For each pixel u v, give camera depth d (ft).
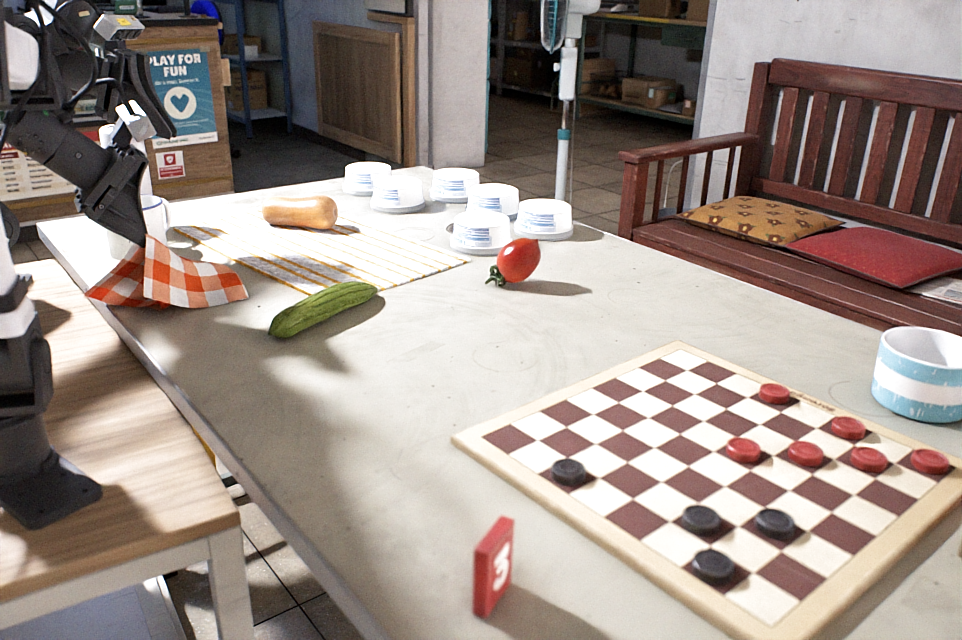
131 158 3.183
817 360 3.226
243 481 2.485
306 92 17.895
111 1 20.318
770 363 3.192
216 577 2.501
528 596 1.997
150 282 3.390
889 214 8.625
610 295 3.803
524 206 4.570
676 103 20.340
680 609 1.968
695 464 2.479
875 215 8.749
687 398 2.852
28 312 2.489
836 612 1.931
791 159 9.653
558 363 3.151
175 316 3.474
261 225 4.611
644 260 4.258
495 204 4.773
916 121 8.214
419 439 2.634
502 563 1.938
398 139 14.863
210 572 2.554
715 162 10.522
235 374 3.010
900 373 2.787
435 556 2.122
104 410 2.976
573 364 3.146
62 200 11.582
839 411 2.793
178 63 11.920
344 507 2.301
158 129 3.879
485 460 2.482
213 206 4.980
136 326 3.373
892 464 2.503
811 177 9.268
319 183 5.534
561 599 1.990
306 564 2.189
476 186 4.945
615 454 2.519
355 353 3.191
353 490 2.375
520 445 2.553
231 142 16.458
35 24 3.604
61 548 2.288
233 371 3.031
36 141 3.021
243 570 2.546
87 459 2.689
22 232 11.509
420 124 14.825
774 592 1.981
